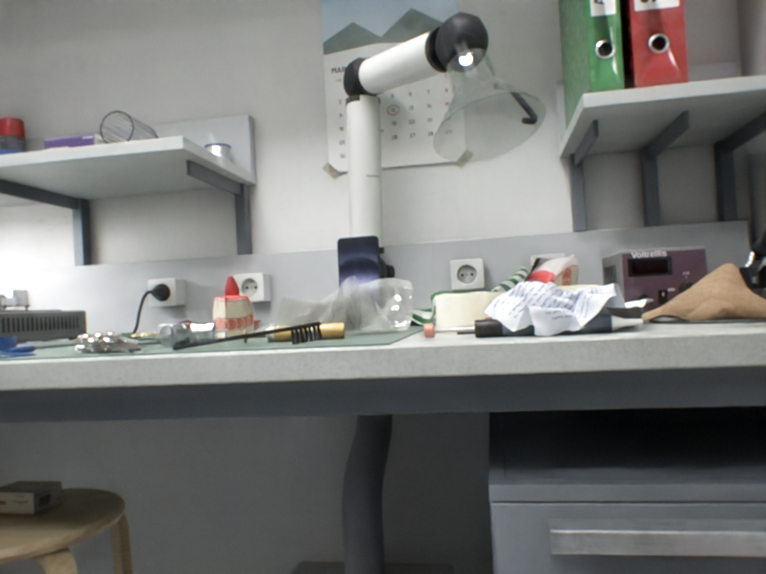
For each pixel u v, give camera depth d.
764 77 0.912
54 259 1.491
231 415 0.702
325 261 1.341
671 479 0.661
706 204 1.244
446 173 1.334
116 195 1.438
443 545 1.323
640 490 0.650
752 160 1.210
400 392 0.669
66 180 1.260
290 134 1.395
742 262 1.200
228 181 1.312
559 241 1.259
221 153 1.325
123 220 1.461
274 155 1.400
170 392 0.715
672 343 0.572
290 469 1.383
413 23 1.345
